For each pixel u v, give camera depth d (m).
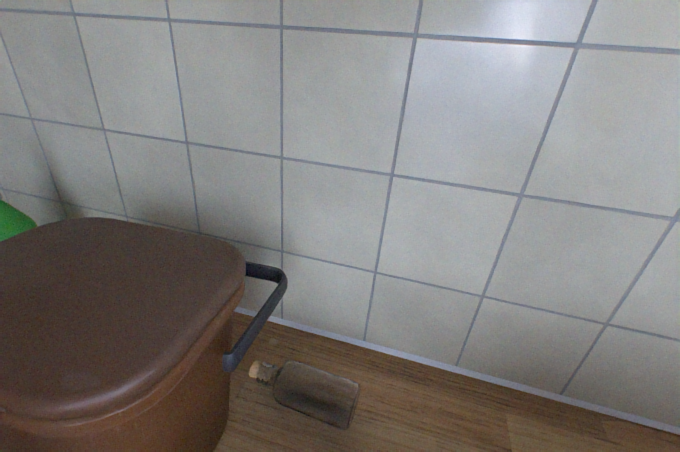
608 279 0.263
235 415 0.291
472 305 0.309
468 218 0.273
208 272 0.205
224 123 0.298
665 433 0.305
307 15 0.239
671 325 0.265
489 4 0.207
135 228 0.246
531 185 0.248
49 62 0.322
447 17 0.216
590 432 0.301
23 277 0.188
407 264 0.310
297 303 0.374
